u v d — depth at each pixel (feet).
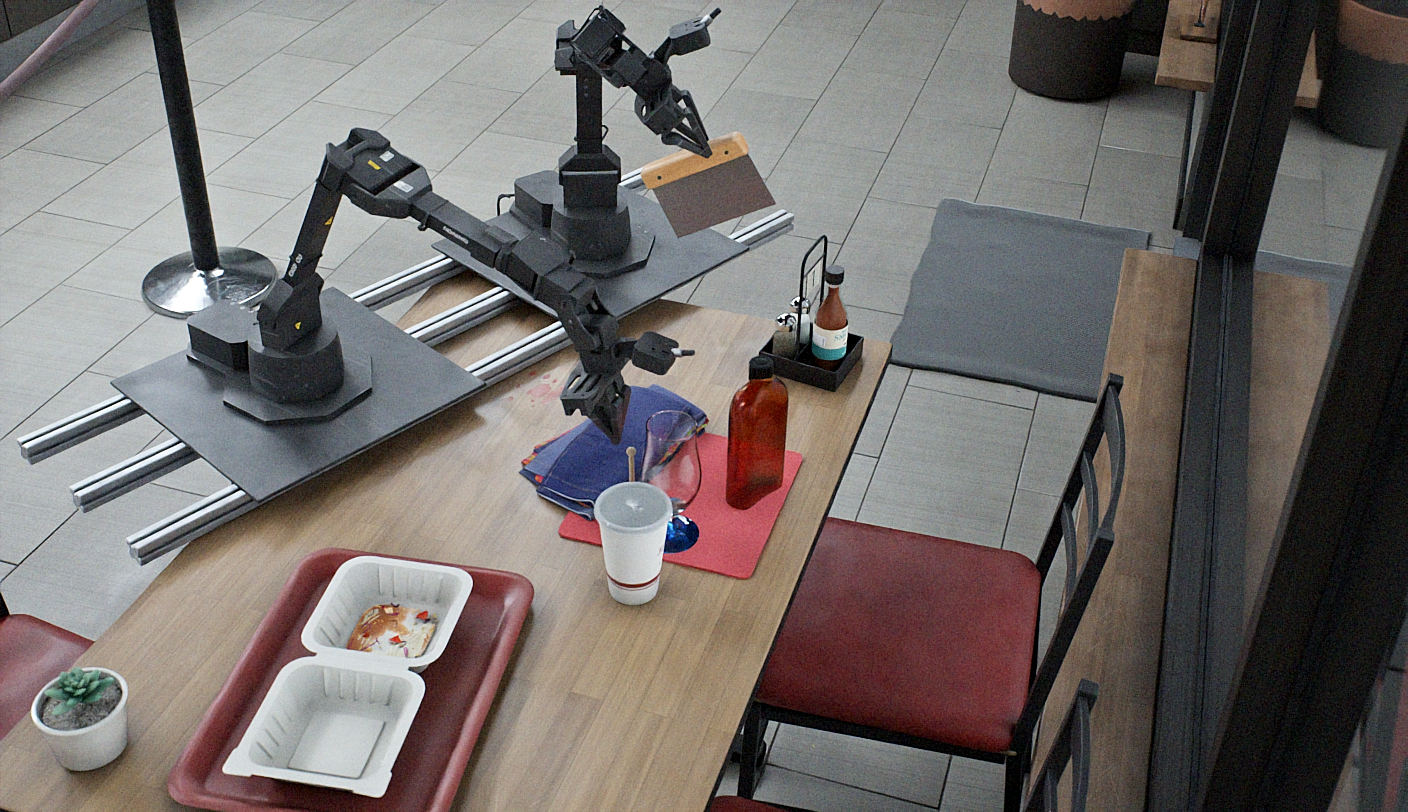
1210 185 13.688
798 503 6.679
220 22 17.634
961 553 7.855
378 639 5.848
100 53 16.744
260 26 17.579
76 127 15.160
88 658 5.741
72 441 6.811
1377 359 3.810
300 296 6.784
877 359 7.675
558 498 6.607
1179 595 7.481
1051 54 16.301
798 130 15.728
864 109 16.221
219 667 5.727
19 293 12.496
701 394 7.358
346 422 6.860
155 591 6.062
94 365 11.660
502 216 8.554
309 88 16.156
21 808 5.146
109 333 12.041
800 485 6.787
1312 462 4.014
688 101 6.469
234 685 5.560
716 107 16.126
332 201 6.429
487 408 7.196
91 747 5.208
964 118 16.119
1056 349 12.312
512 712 5.590
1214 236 10.369
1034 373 11.994
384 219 13.783
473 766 5.370
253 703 5.570
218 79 16.267
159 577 6.131
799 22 18.305
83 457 10.697
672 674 5.781
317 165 14.644
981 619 7.422
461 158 14.884
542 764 5.389
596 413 6.261
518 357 7.416
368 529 6.427
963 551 7.873
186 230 13.484
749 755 7.280
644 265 8.148
